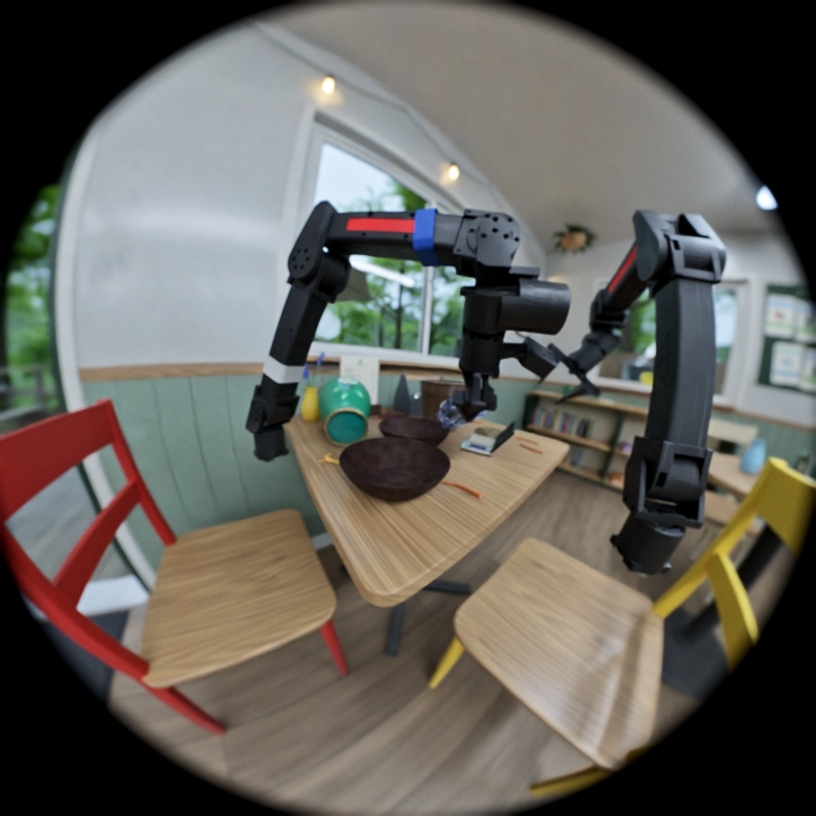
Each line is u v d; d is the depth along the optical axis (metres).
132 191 0.261
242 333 0.580
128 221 0.286
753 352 0.661
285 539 0.491
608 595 0.319
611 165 0.686
